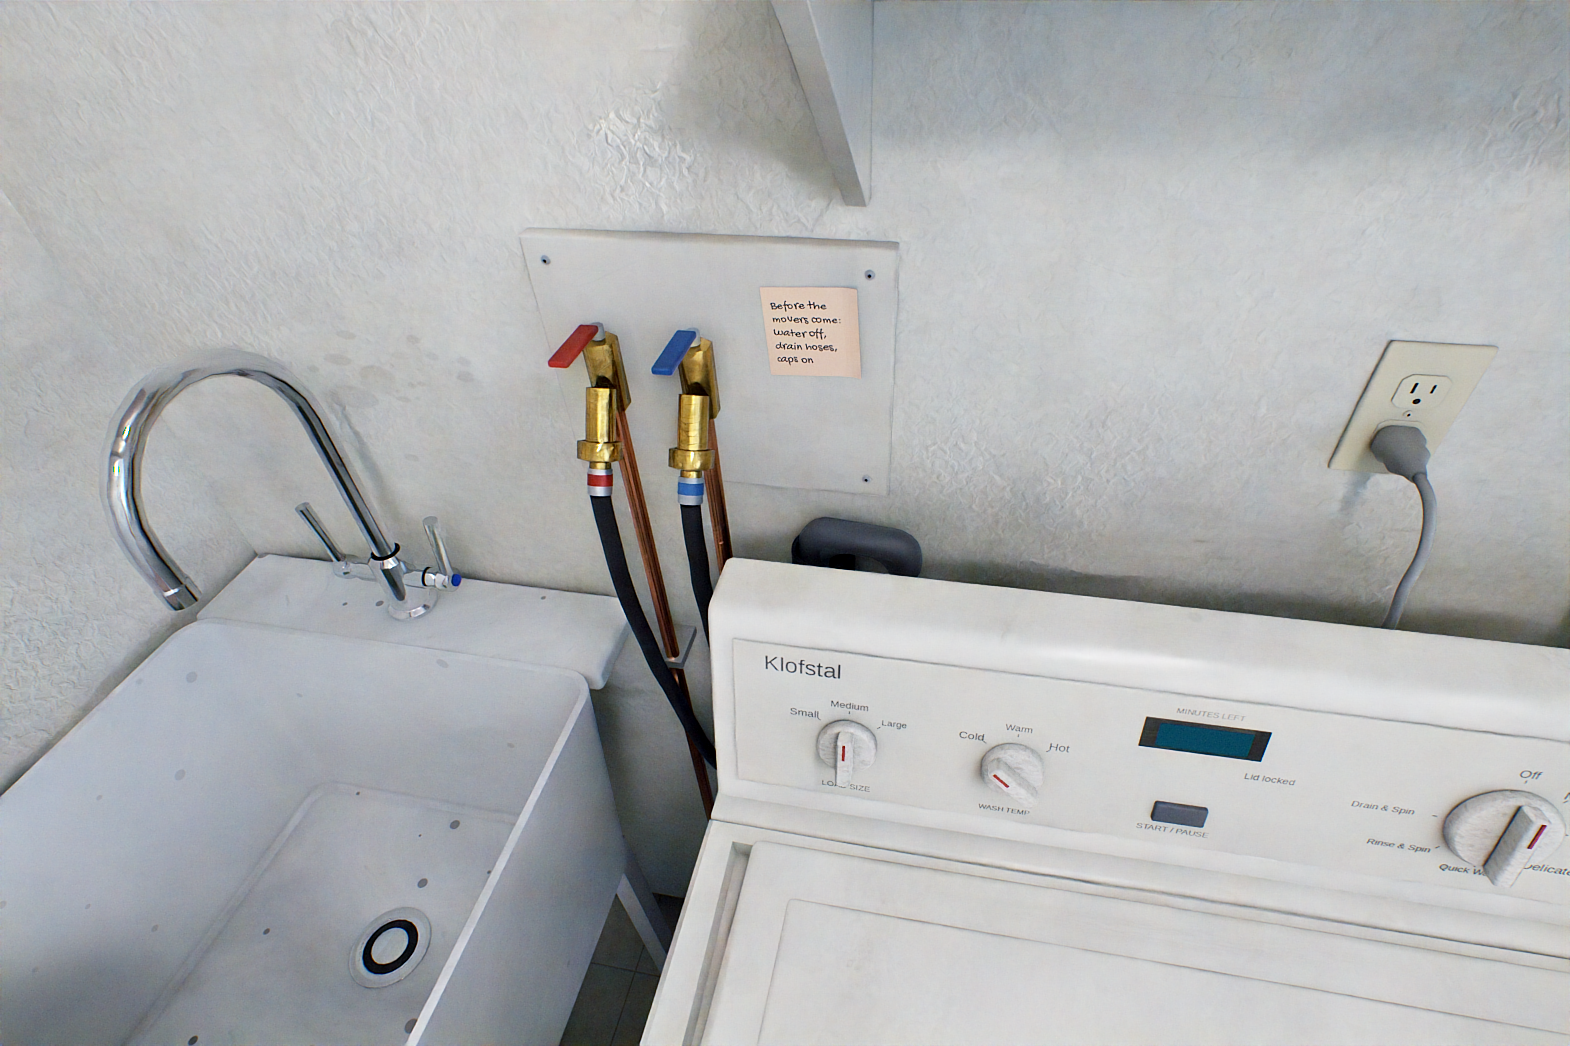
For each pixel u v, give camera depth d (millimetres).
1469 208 489
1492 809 488
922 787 585
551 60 533
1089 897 557
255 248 682
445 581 824
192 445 874
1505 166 470
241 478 897
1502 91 447
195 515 903
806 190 560
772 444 697
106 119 626
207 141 622
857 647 541
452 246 644
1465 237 500
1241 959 522
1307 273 533
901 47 489
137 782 824
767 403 668
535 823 700
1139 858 582
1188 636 516
